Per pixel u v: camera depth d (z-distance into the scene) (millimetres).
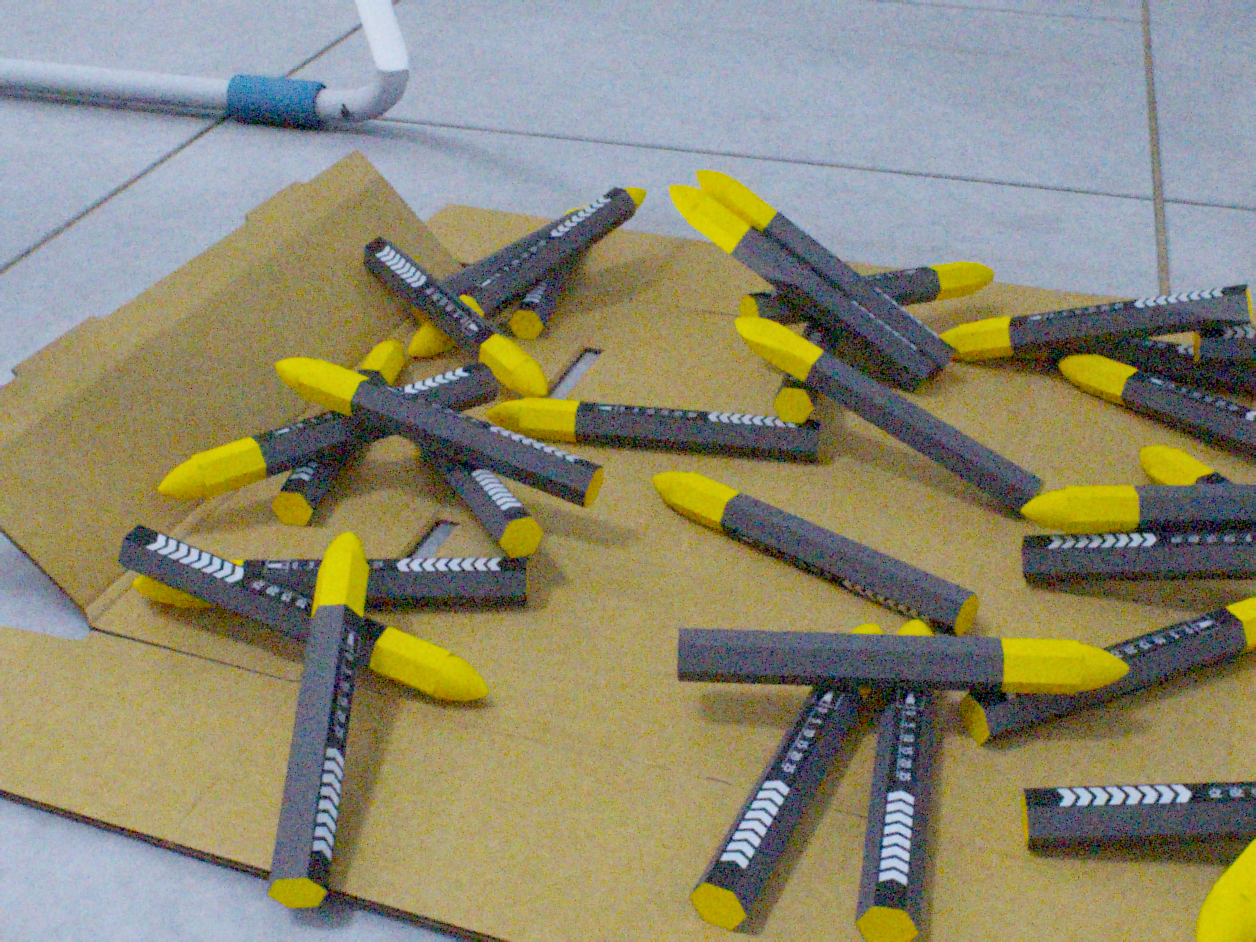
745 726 426
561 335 631
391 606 473
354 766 413
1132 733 420
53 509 477
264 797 402
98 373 513
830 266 587
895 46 991
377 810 398
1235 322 559
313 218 626
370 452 551
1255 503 464
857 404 526
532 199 765
